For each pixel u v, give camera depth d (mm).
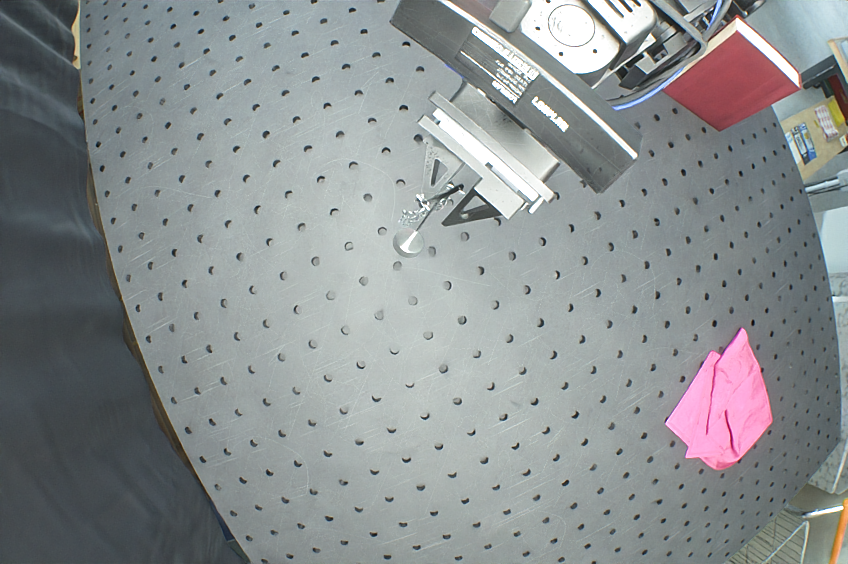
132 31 590
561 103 149
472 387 550
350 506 538
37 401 316
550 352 565
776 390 543
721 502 530
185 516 463
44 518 245
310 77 579
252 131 574
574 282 559
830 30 1571
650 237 563
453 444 545
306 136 573
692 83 512
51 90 501
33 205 420
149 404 541
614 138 143
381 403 549
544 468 541
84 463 354
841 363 643
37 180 440
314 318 557
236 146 577
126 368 517
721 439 533
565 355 552
